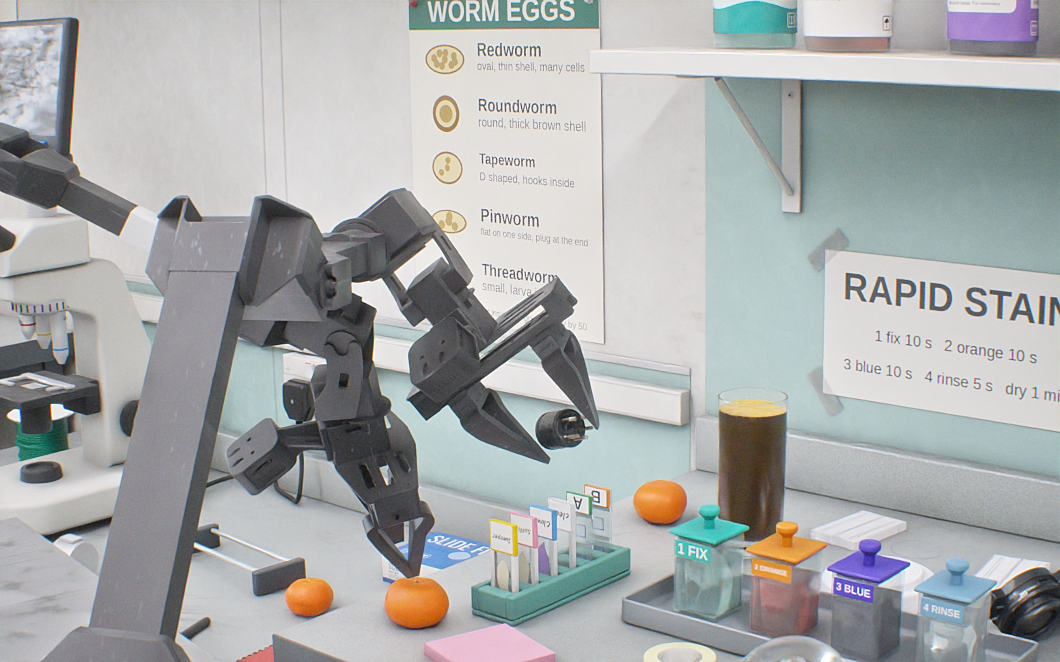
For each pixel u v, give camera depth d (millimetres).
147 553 788
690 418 1756
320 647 1268
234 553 1966
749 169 1650
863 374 1597
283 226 893
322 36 2050
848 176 1573
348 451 1221
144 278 2398
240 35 2160
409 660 1242
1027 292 1461
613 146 1765
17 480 2078
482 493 1989
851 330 1598
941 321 1528
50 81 1925
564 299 1214
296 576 1853
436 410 1253
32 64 1954
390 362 2033
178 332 848
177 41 2257
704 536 1285
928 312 1536
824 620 1292
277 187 2157
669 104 1705
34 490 2034
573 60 1778
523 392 1889
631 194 1759
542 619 1323
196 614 1763
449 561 1830
